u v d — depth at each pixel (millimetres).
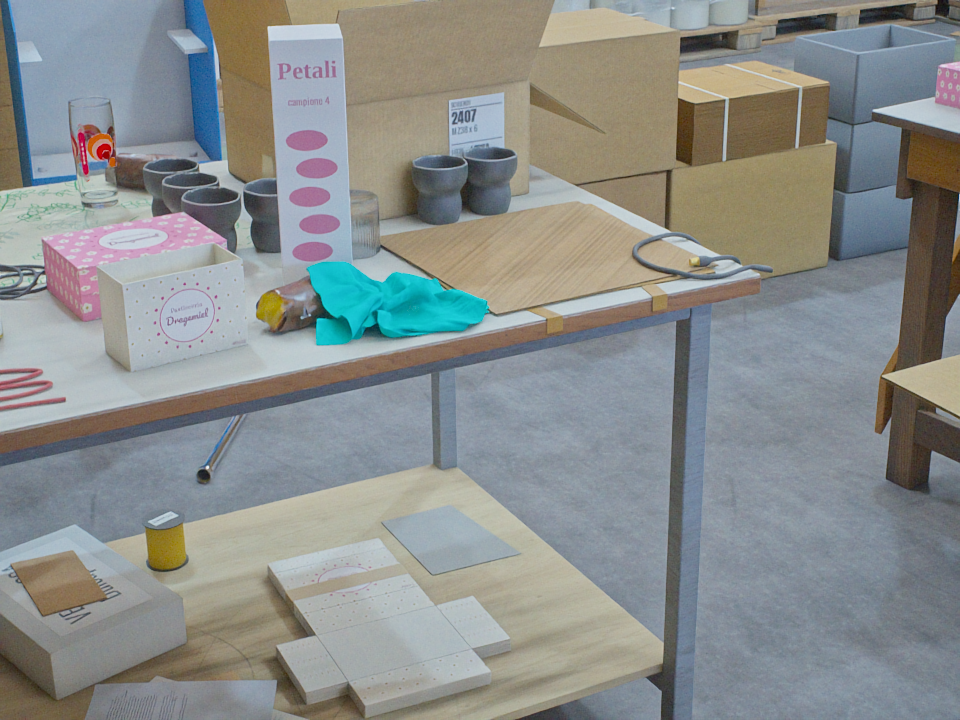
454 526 3134
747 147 4748
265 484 3708
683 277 2372
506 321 2224
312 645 2710
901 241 5184
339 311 2189
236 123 2827
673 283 2357
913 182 3429
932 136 3326
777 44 8153
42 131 4069
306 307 2192
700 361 2456
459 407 4092
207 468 3708
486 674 2632
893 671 2981
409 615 2795
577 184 4509
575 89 4394
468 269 2404
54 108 4059
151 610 2694
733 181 4762
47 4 3963
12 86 3944
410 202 2665
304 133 2234
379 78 2533
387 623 2772
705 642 3078
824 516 3537
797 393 4150
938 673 2973
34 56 3773
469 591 2913
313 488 3687
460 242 2519
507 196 2664
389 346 2144
